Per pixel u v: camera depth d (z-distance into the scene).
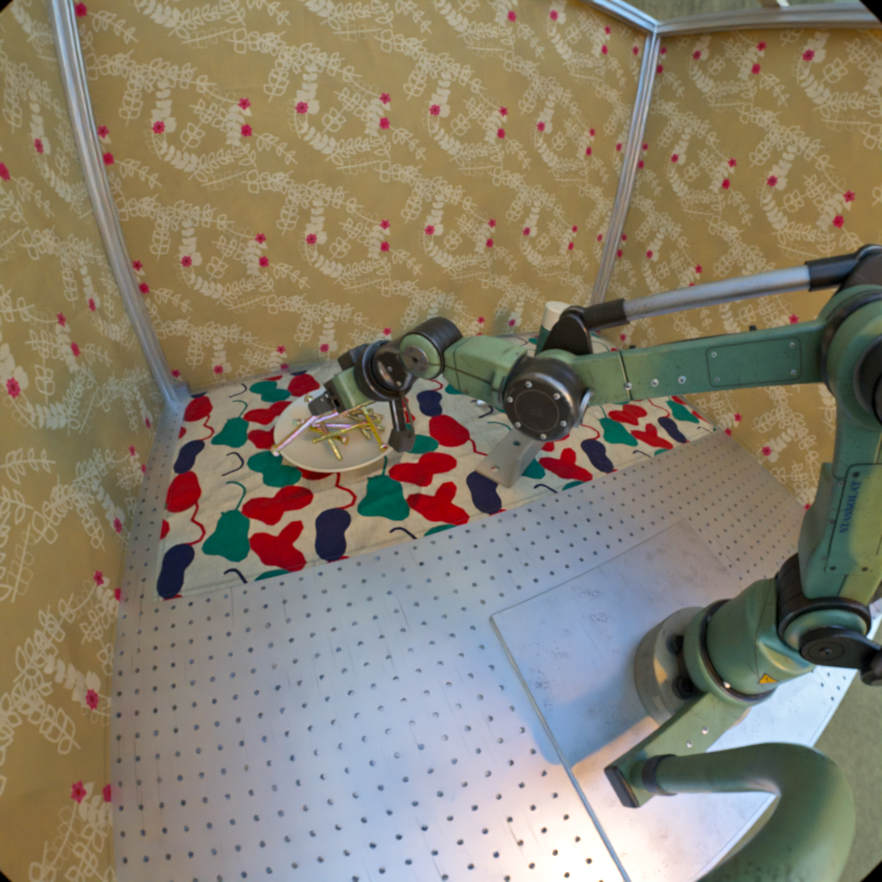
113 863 0.147
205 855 0.179
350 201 0.586
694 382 0.184
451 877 0.192
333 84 0.433
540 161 0.642
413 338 0.262
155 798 0.205
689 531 0.470
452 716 0.308
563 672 0.332
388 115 0.499
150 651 0.316
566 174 0.679
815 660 0.159
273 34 0.343
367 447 0.572
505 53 0.465
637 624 0.369
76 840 0.131
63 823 0.131
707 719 0.215
